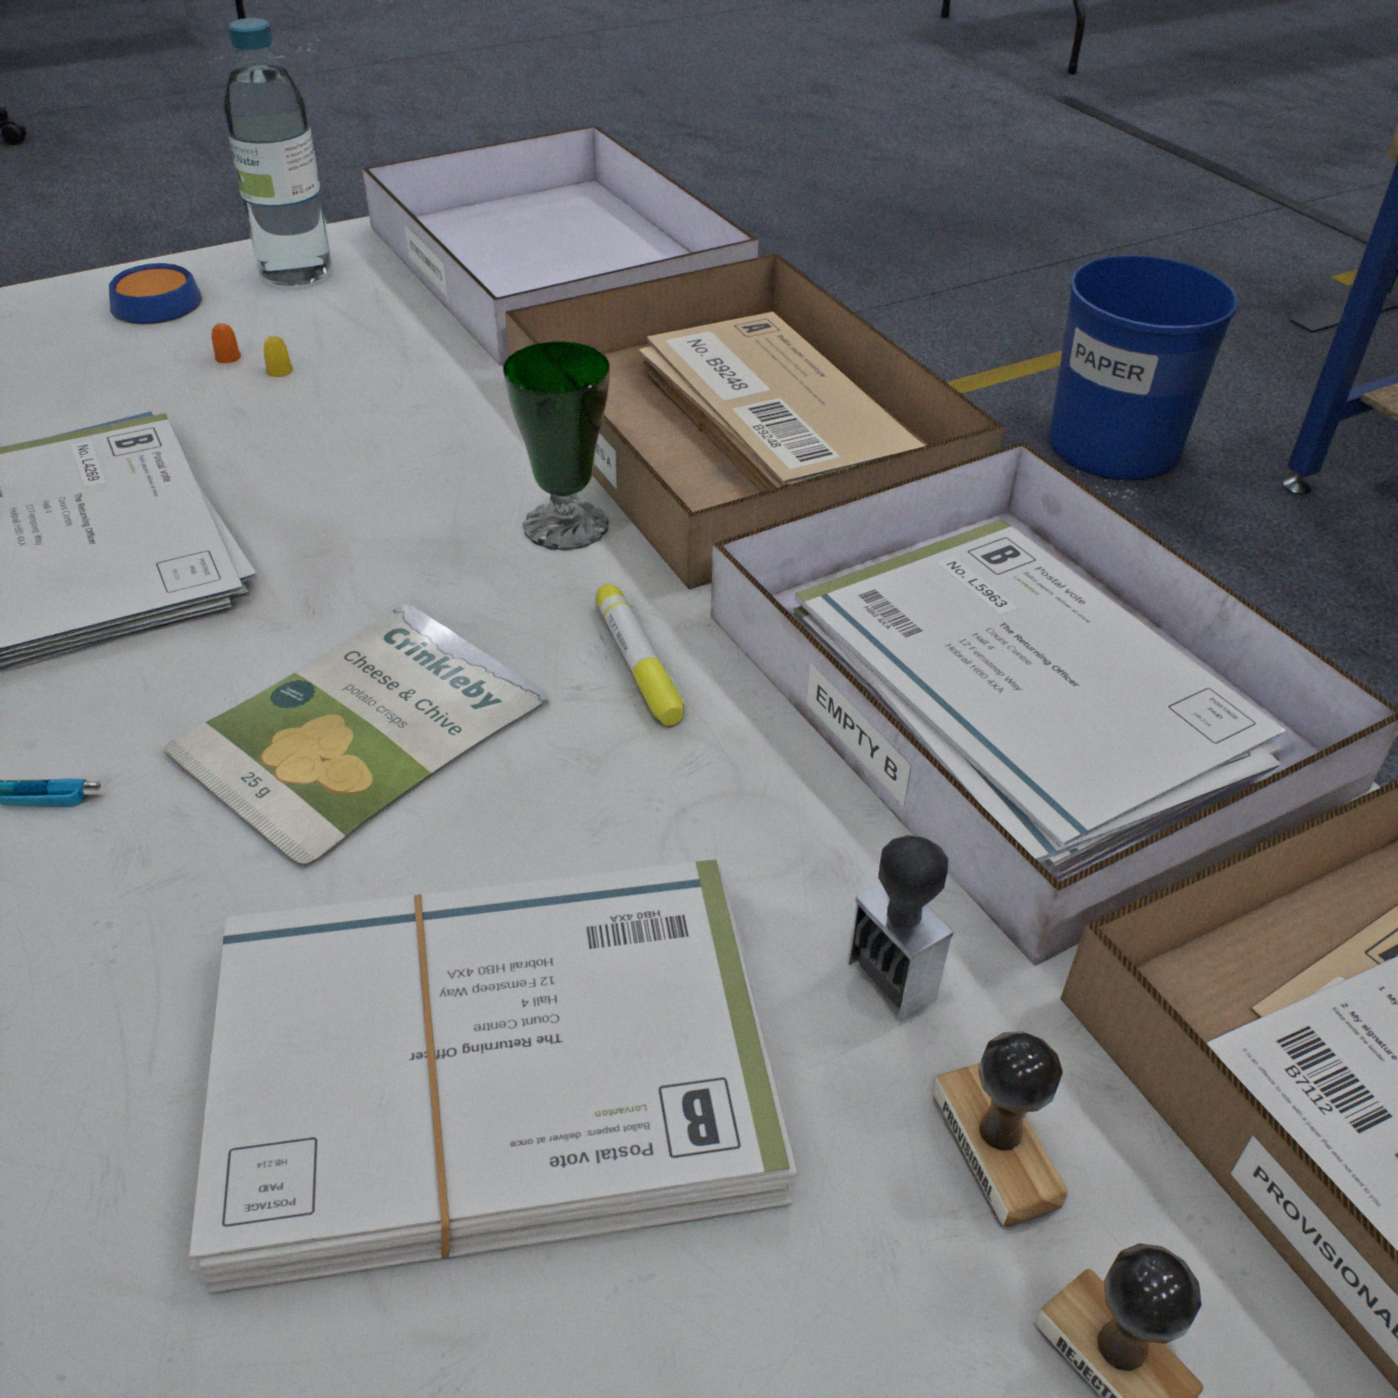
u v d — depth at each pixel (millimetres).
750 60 4006
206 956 629
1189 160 3454
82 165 3340
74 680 771
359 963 595
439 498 913
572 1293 514
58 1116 566
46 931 638
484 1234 518
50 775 715
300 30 4180
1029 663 752
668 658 792
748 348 1015
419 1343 499
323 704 749
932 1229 535
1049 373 2607
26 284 1149
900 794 688
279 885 661
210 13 4307
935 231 3098
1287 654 733
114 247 2984
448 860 675
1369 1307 489
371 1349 497
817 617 781
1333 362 2153
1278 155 3491
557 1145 531
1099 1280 503
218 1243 500
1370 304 2066
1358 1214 483
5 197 3187
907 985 585
